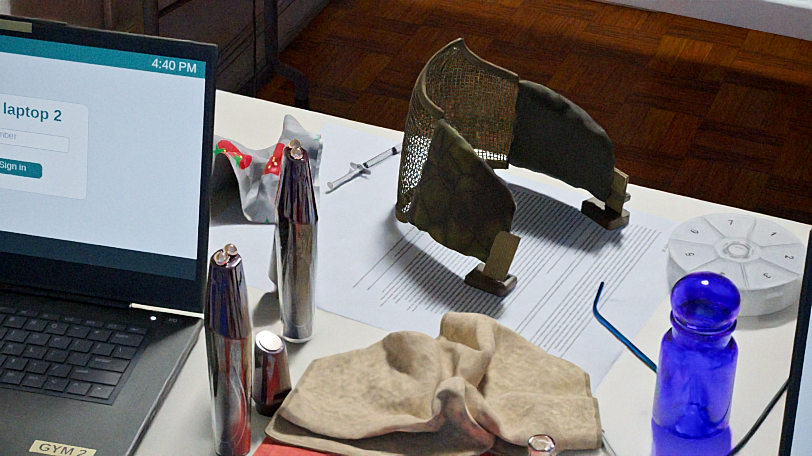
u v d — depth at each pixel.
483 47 3.752
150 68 1.599
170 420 1.563
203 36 3.383
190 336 1.635
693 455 1.542
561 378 1.612
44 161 1.644
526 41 3.778
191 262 1.644
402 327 1.681
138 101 1.610
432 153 1.746
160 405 1.565
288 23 3.732
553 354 1.653
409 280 1.743
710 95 3.608
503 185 1.694
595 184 1.813
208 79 1.592
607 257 1.784
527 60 3.710
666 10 2.329
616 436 1.560
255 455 1.526
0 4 2.704
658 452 1.544
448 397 1.534
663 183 3.331
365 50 3.728
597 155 1.789
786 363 1.651
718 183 3.336
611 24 3.852
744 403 1.602
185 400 1.585
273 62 3.313
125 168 1.630
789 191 3.319
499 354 1.638
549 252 1.789
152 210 1.637
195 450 1.531
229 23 3.479
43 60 1.617
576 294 1.731
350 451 1.529
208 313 1.448
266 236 1.800
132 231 1.646
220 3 3.422
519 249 1.792
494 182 1.696
